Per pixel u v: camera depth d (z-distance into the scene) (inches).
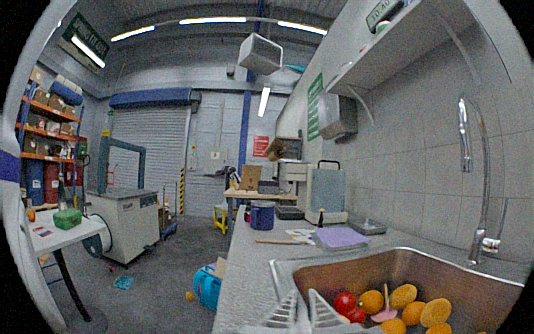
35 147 31.71
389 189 24.02
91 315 12.59
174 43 144.41
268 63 124.86
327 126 39.07
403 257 13.97
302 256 15.02
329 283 13.16
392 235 18.86
